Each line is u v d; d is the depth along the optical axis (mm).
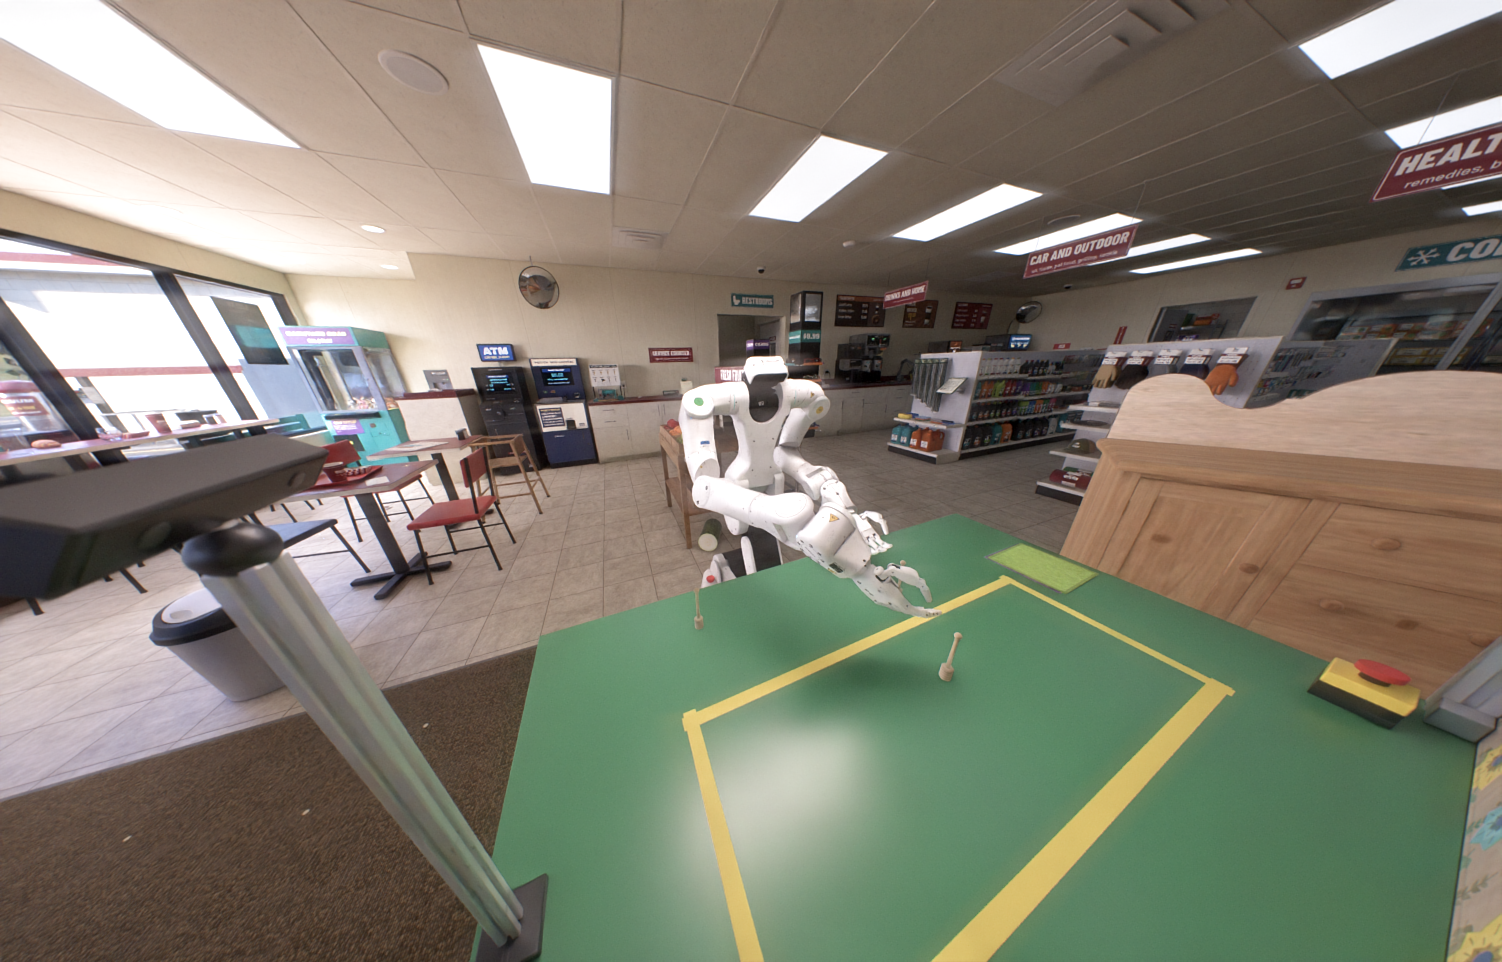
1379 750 471
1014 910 343
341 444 2647
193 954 770
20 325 2265
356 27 1295
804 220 3157
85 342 7112
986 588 826
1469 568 861
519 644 1629
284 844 948
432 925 801
